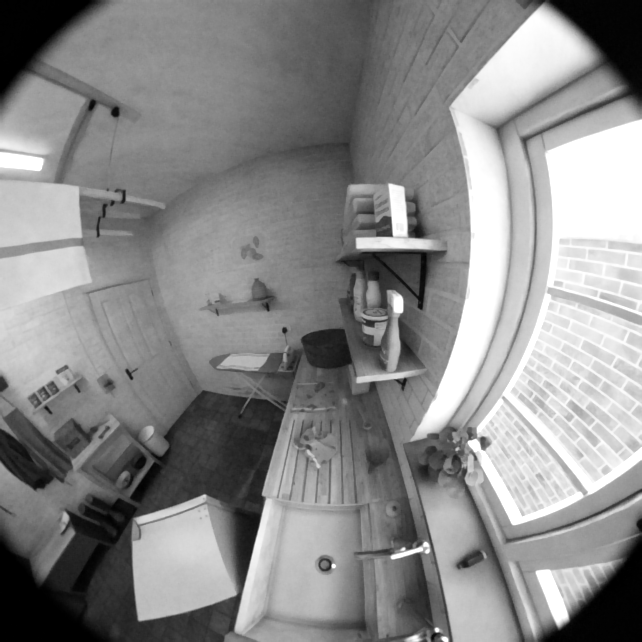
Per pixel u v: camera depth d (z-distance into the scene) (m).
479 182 0.138
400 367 0.401
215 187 1.004
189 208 1.072
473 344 0.260
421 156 0.228
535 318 0.139
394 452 0.516
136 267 1.056
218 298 1.334
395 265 0.562
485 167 0.120
